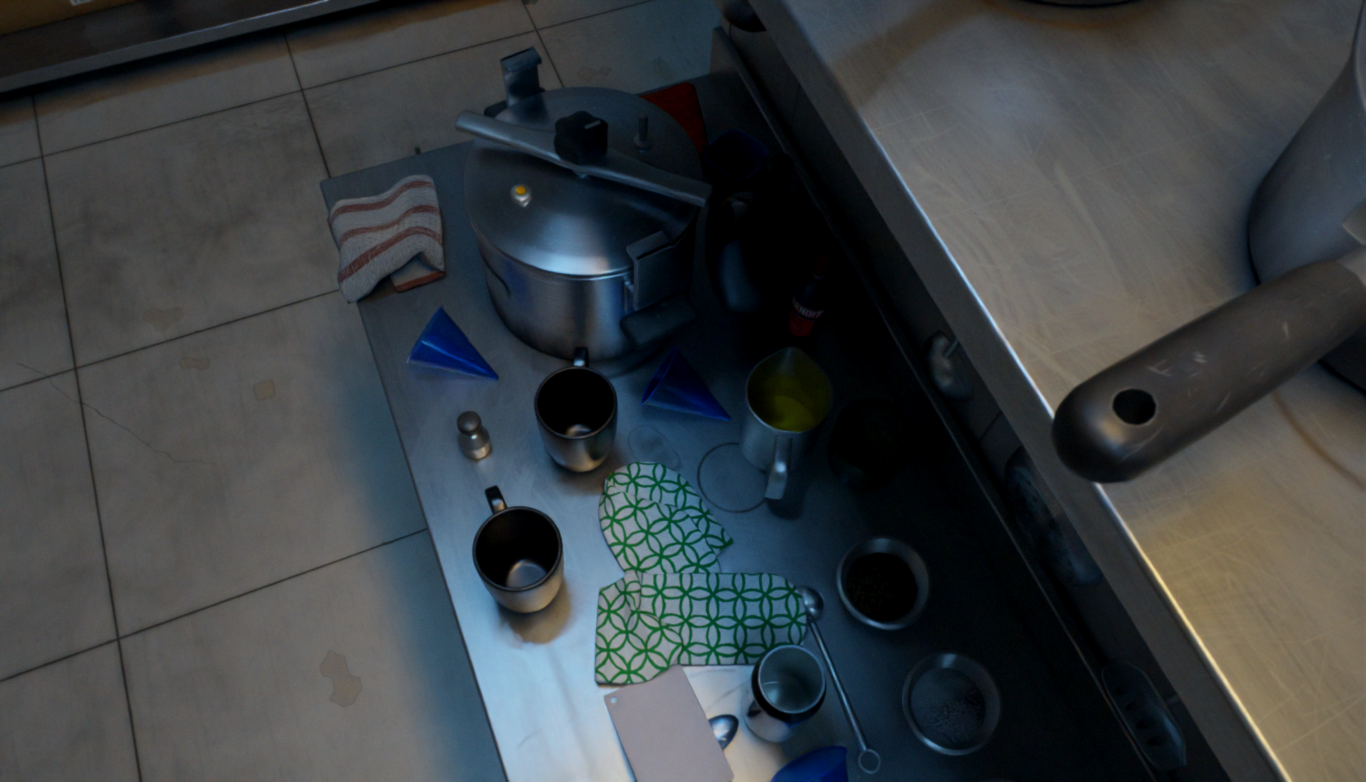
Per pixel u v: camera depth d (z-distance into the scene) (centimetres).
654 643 95.5
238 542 189.2
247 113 238.4
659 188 98.3
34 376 203.7
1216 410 25.2
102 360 206.1
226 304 213.5
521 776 91.6
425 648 181.4
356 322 212.7
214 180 228.8
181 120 236.6
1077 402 24.6
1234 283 39.8
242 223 223.5
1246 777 32.6
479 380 110.5
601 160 99.0
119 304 212.4
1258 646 32.9
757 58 123.6
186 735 172.8
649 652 95.7
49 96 238.4
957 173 41.8
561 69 249.1
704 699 95.4
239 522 191.0
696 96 128.6
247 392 204.0
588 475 105.7
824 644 97.6
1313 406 37.3
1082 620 94.3
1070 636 92.1
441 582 187.2
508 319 111.0
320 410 202.8
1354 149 33.7
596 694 95.3
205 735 172.9
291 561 187.9
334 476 196.2
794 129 120.0
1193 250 40.4
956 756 93.9
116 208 224.0
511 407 109.1
